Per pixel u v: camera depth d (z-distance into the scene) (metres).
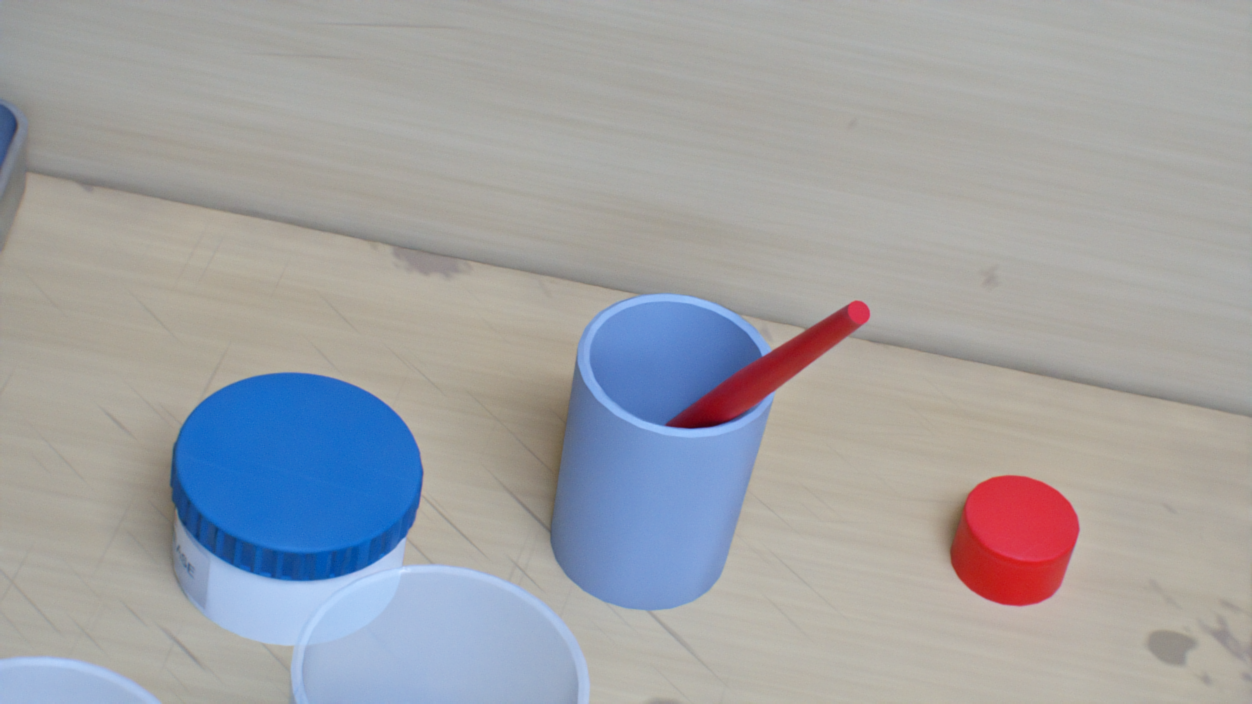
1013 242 1.004
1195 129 0.967
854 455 0.996
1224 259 0.998
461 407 0.986
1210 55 0.948
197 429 0.912
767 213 1.008
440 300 1.015
